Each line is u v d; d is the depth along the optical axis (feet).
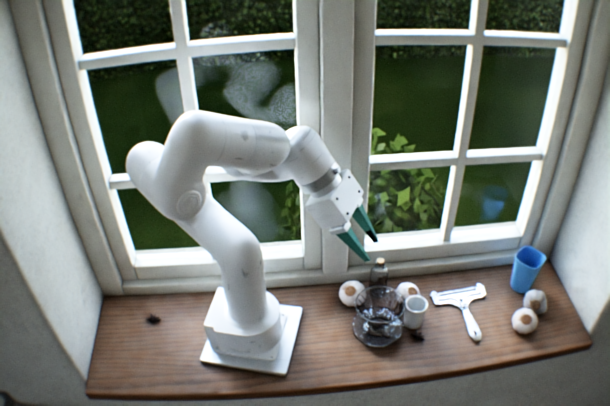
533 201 3.725
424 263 3.949
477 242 3.928
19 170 2.563
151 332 3.545
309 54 2.872
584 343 3.332
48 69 2.664
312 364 3.345
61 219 3.140
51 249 2.933
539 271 3.941
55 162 3.051
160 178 2.386
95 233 3.437
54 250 2.978
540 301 3.496
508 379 3.599
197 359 3.370
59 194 3.136
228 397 3.178
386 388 3.431
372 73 2.981
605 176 3.166
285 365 3.299
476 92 3.147
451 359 3.331
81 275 3.405
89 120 2.977
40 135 2.866
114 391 3.123
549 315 3.572
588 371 3.766
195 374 3.271
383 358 3.368
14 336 2.798
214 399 3.185
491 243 3.953
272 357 3.346
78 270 3.359
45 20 2.531
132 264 3.735
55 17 2.537
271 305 3.399
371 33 2.824
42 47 2.576
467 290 3.793
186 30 2.763
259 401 3.388
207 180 3.369
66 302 3.071
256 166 2.648
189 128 2.321
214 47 2.818
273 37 2.844
